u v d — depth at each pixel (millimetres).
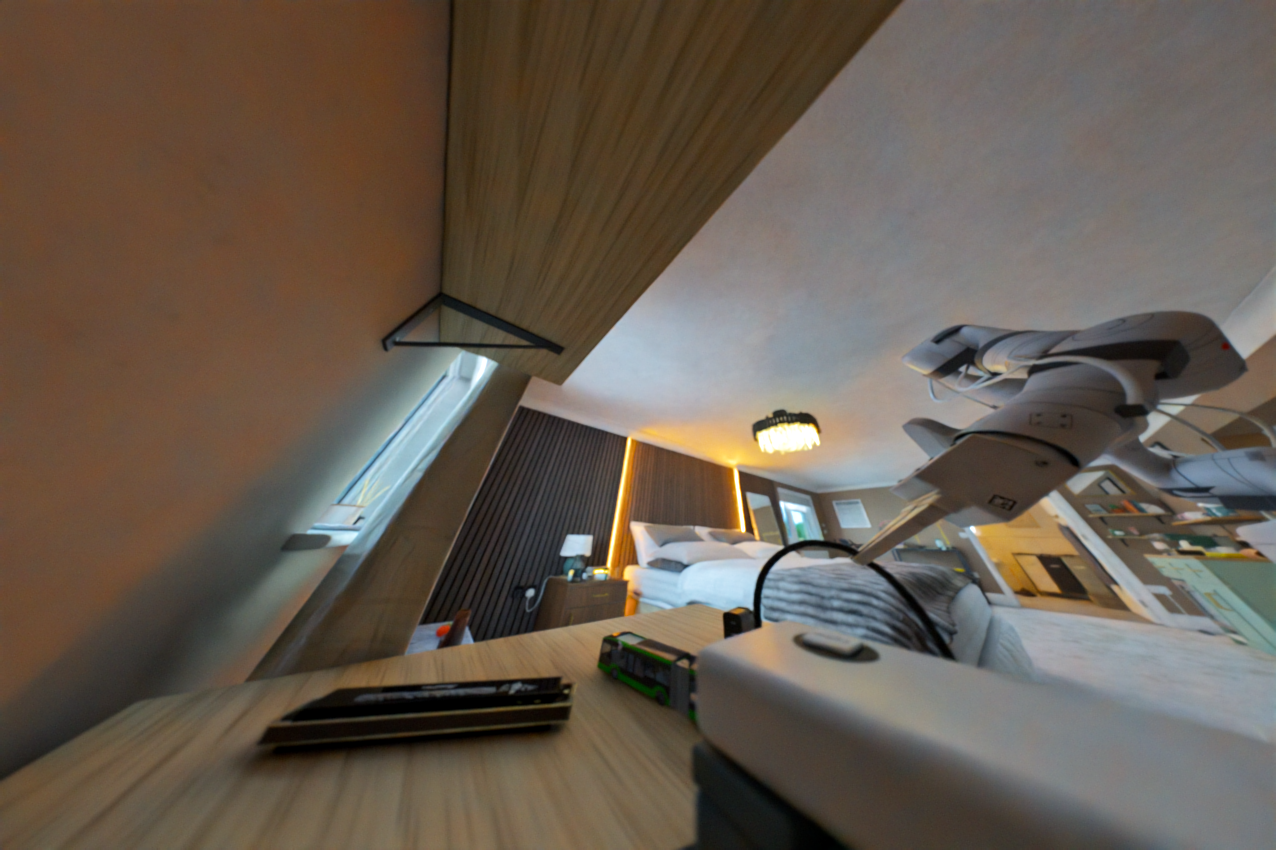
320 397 232
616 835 114
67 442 105
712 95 181
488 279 318
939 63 656
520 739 165
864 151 807
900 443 3093
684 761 153
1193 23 597
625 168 219
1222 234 986
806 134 777
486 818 119
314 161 132
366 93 138
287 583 384
